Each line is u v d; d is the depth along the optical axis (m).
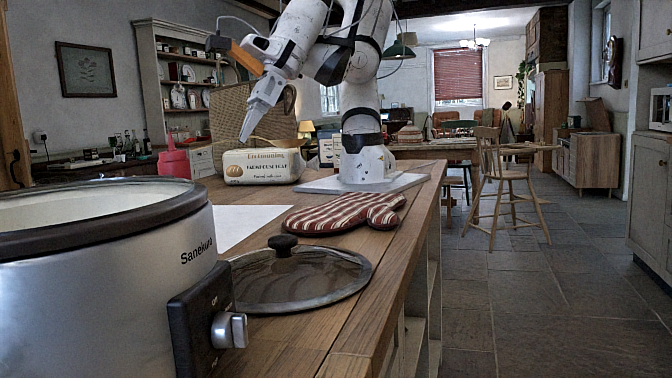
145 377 0.295
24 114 3.132
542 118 6.691
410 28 8.715
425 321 1.309
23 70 3.120
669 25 2.231
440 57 11.118
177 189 0.447
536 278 2.765
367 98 1.226
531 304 2.416
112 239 0.281
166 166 0.713
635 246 2.735
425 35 9.695
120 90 4.041
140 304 0.290
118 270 0.277
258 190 1.308
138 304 0.289
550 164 6.642
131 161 3.573
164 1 4.627
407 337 1.206
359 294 0.533
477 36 10.214
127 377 0.286
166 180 0.465
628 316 2.201
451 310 2.412
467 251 3.357
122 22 4.054
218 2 5.647
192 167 4.305
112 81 3.923
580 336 2.052
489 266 3.021
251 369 0.387
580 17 5.819
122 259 0.278
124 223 0.281
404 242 0.727
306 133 8.128
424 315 1.311
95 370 0.272
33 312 0.250
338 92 11.180
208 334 0.340
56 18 3.377
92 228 0.267
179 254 0.318
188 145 4.215
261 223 0.907
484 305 2.445
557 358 1.890
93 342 0.270
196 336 0.321
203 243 0.351
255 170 1.381
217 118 1.532
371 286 0.555
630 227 2.846
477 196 3.598
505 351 1.975
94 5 3.736
